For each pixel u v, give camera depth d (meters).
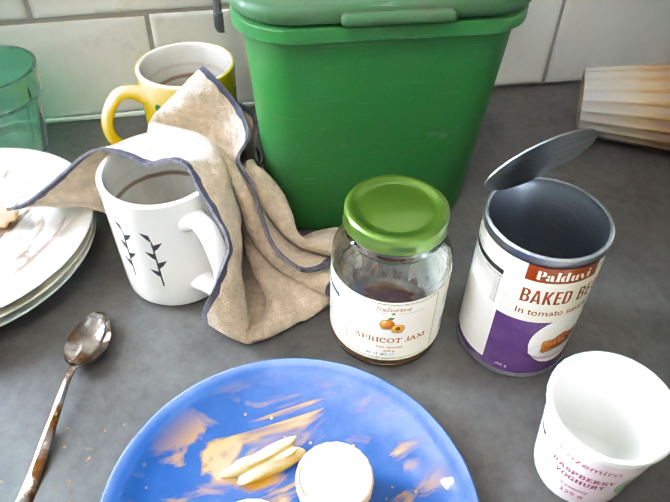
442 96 0.427
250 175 0.463
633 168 0.578
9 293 0.411
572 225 0.393
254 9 0.363
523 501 0.349
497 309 0.375
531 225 0.410
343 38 0.376
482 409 0.392
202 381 0.380
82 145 0.586
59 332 0.429
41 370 0.406
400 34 0.380
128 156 0.403
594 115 0.575
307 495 0.334
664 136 0.561
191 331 0.432
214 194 0.390
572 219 0.391
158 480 0.342
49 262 0.434
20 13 0.539
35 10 0.539
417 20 0.367
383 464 0.355
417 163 0.469
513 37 0.637
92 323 0.427
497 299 0.371
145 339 0.426
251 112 0.496
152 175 0.450
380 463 0.356
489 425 0.384
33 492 0.346
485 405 0.394
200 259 0.423
